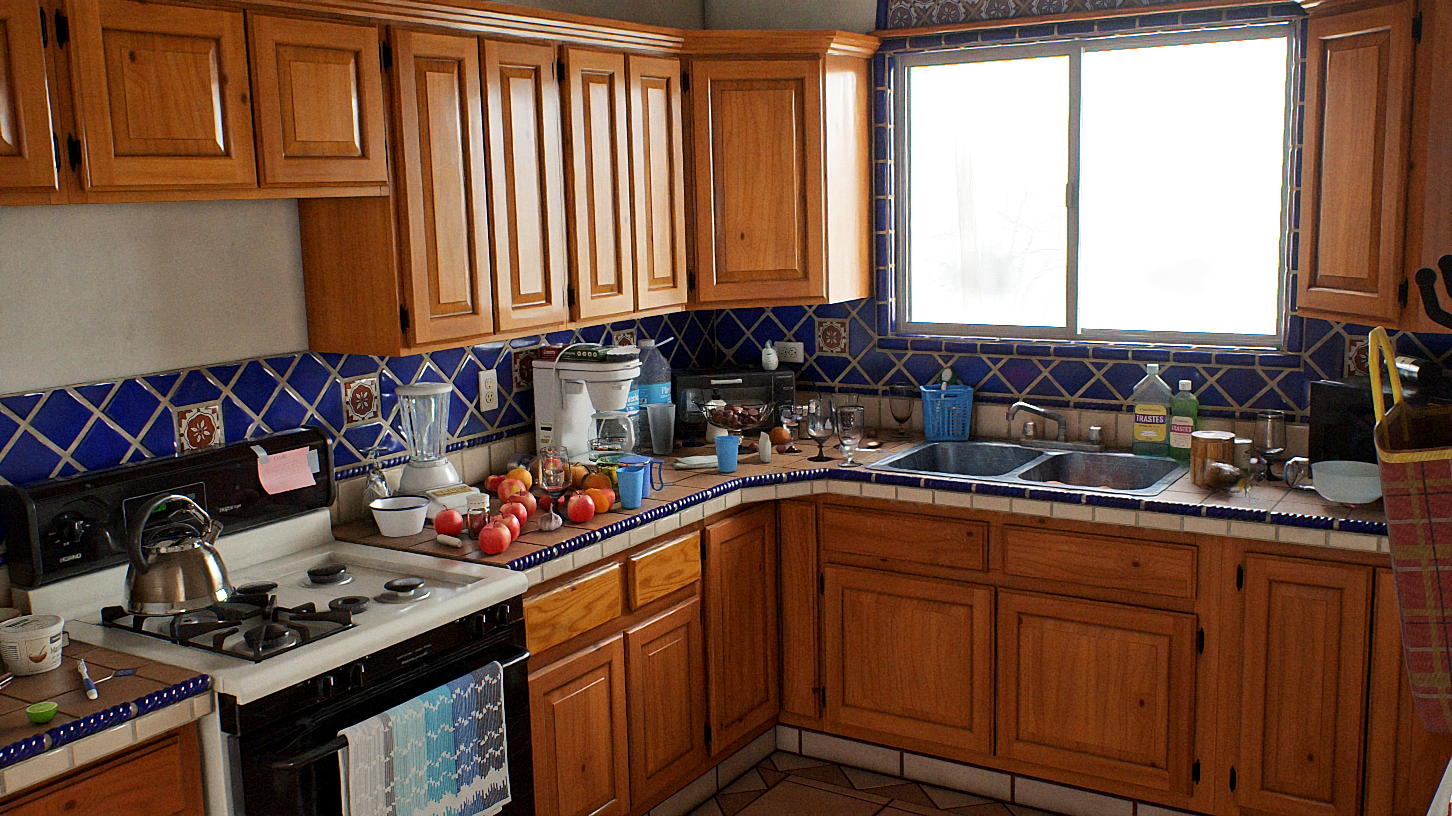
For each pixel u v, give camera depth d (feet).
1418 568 4.098
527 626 10.247
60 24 7.928
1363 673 10.670
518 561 10.000
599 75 12.156
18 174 7.710
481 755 9.191
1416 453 4.053
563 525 11.030
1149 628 11.518
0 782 6.778
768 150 13.485
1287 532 10.756
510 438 13.013
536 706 10.397
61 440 9.162
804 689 13.483
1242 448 11.962
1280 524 10.767
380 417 11.588
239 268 10.311
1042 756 12.220
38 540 8.678
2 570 8.872
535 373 13.000
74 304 9.207
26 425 8.953
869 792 12.890
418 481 11.345
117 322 9.484
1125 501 11.403
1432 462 4.033
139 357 9.646
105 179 8.161
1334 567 10.654
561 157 11.836
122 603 8.737
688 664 12.207
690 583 12.152
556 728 10.625
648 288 12.994
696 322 15.585
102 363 9.408
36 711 7.077
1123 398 13.461
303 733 8.171
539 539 10.605
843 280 14.158
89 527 8.993
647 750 11.737
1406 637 4.162
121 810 7.438
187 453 9.780
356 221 10.409
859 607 13.008
